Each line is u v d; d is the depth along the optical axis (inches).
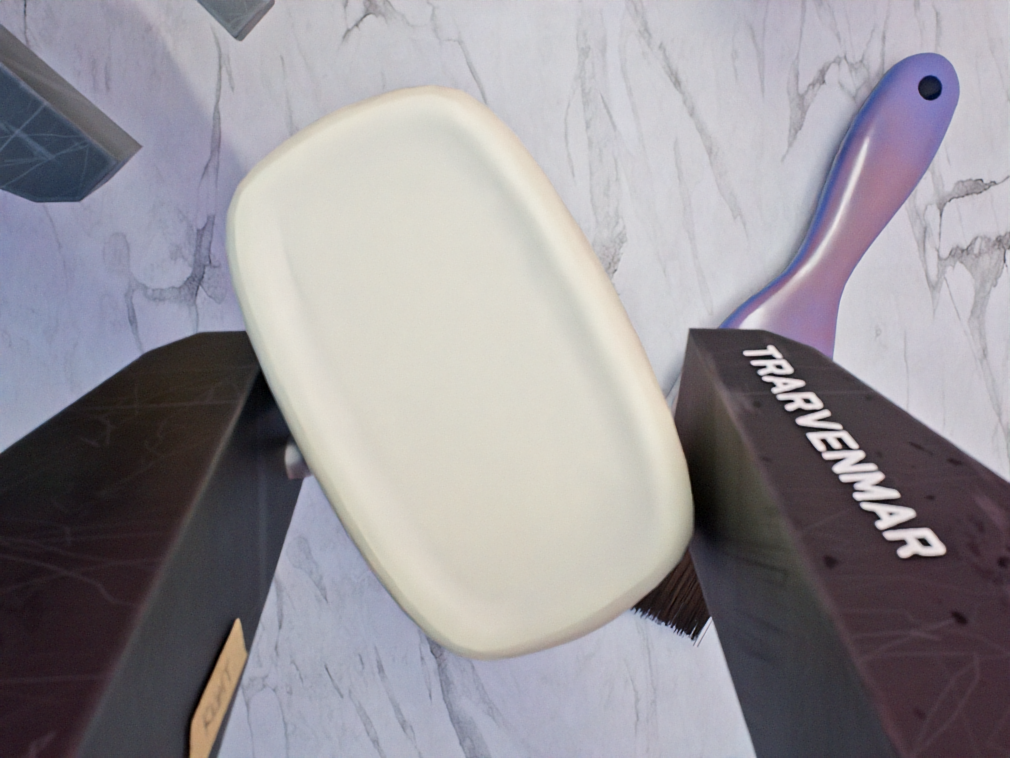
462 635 3.22
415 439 3.27
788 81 10.54
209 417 3.13
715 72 10.52
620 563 3.23
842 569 2.45
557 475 3.26
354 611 11.02
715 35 10.48
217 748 2.89
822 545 2.54
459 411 3.27
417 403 3.27
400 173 3.27
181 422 3.10
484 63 10.45
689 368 3.83
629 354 3.25
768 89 10.55
